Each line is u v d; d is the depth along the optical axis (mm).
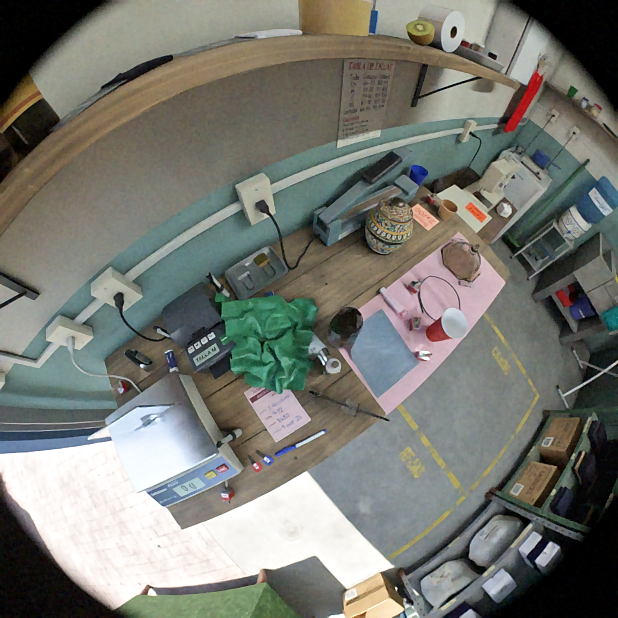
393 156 503
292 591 729
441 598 397
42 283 244
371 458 1143
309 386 513
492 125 750
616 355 844
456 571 546
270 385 506
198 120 259
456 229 693
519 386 1231
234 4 118
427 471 1078
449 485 1017
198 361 460
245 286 598
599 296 804
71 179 185
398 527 931
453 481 1025
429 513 950
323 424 478
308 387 512
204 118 262
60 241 233
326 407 493
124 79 92
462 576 494
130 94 71
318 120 384
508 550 425
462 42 210
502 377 1274
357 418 480
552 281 1277
